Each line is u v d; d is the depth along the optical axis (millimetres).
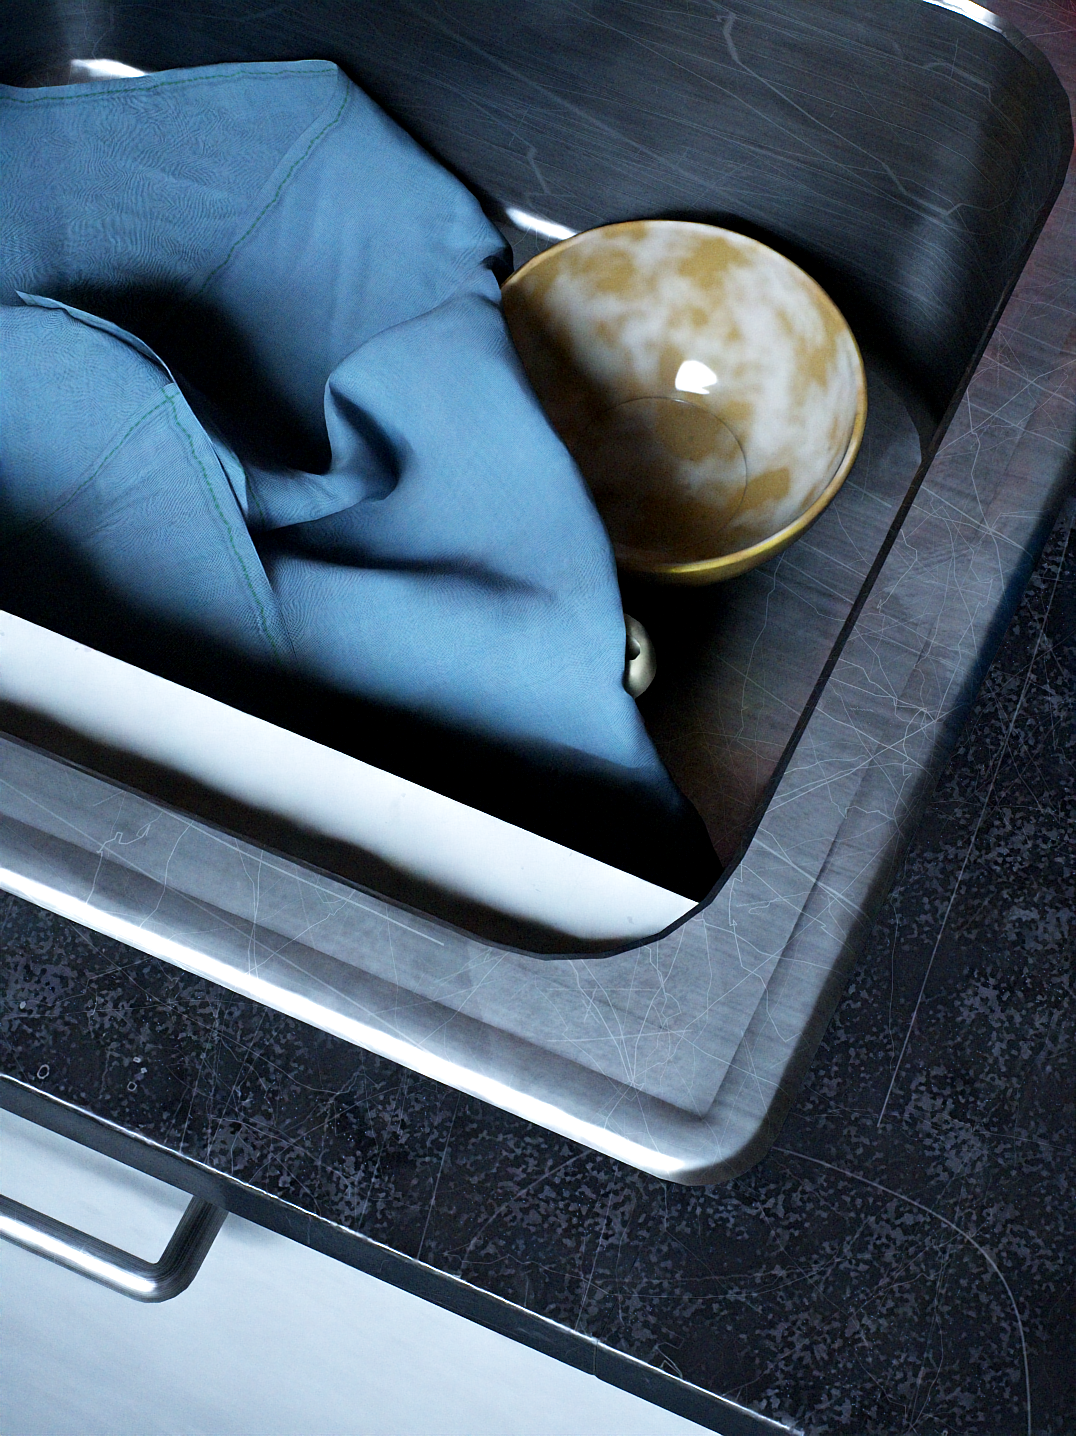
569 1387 923
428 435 1056
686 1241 807
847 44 1004
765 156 1063
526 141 1110
